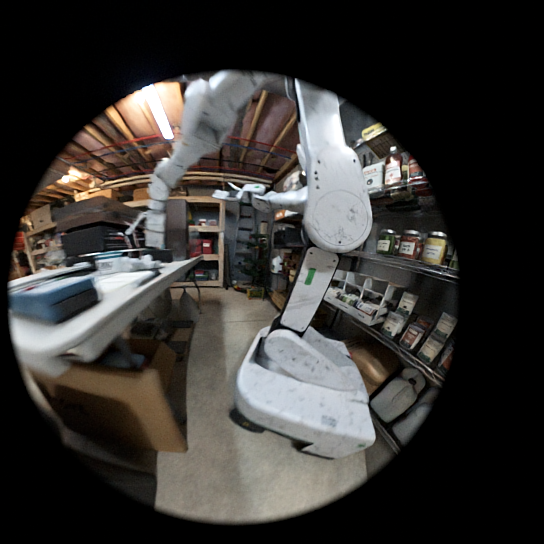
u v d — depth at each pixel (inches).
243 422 17.45
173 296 80.98
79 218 12.51
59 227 11.74
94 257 15.75
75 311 4.21
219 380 29.31
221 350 39.65
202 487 9.15
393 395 12.09
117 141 29.73
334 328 42.35
